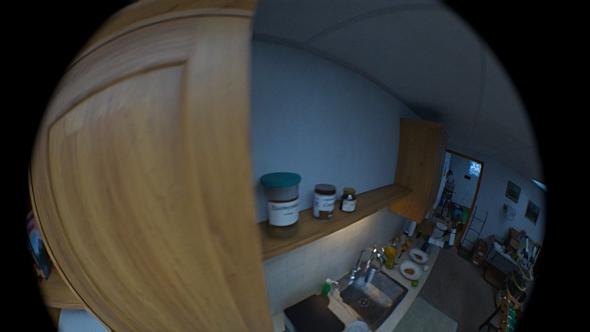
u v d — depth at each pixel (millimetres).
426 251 1296
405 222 1793
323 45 371
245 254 236
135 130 105
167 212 157
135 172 121
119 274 133
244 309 284
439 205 4483
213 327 263
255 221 224
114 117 82
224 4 68
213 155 163
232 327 297
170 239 168
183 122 135
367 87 645
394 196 860
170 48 80
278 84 451
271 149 538
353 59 443
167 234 164
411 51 238
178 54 90
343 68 535
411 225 1549
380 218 1197
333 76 531
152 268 163
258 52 364
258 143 507
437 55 175
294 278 871
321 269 984
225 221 200
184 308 211
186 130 138
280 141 543
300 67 454
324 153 662
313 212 639
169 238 167
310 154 628
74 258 74
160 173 140
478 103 248
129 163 113
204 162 161
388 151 943
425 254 1253
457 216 959
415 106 850
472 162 3485
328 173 716
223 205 191
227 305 267
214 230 196
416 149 863
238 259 232
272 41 351
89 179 83
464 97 307
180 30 71
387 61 377
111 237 118
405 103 862
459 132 991
